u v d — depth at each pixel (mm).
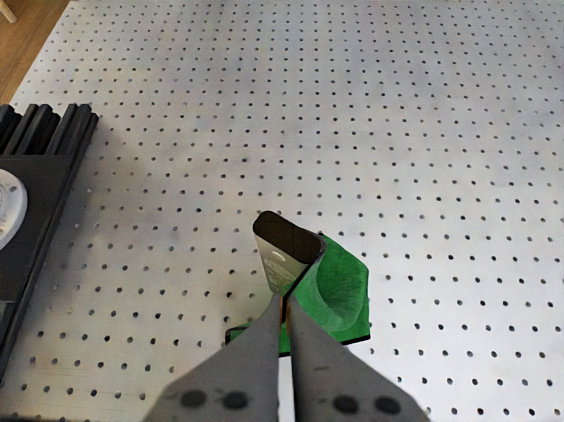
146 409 278
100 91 459
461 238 345
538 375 282
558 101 433
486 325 307
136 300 322
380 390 55
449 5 538
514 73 460
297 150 403
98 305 320
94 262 341
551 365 286
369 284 324
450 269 329
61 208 366
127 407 279
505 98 437
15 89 1497
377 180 386
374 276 328
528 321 304
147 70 480
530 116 422
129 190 381
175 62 484
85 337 312
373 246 343
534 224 350
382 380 59
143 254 344
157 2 559
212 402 50
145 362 295
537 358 289
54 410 278
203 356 297
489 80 454
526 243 340
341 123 421
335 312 216
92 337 306
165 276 333
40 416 282
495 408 272
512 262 331
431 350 295
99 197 378
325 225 355
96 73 477
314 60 478
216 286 327
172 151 406
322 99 441
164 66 480
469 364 289
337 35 505
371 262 335
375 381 59
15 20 1751
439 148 400
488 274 326
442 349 295
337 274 315
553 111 425
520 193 368
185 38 510
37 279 331
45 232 345
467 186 374
